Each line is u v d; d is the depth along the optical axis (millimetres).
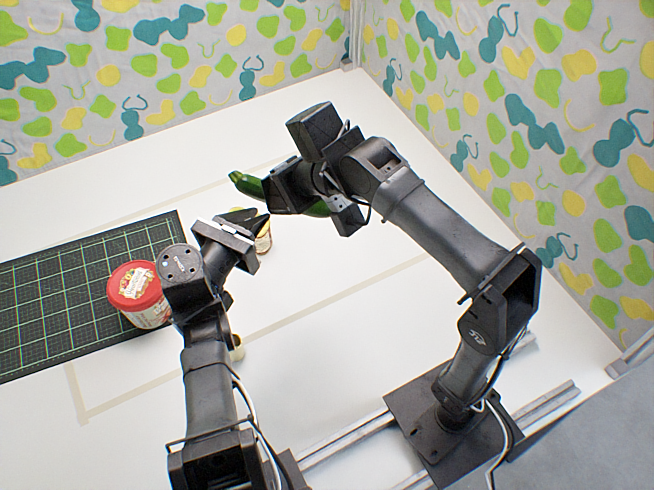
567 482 1688
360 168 669
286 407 1028
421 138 1438
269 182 846
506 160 1173
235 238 781
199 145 1426
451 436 951
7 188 1344
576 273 1117
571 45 896
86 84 1257
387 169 678
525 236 1222
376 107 1508
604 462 1721
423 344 1101
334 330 1119
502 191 1231
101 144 1398
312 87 1557
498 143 1174
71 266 1208
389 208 656
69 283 1182
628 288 1002
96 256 1223
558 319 1131
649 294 962
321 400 1035
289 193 814
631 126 855
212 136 1445
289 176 826
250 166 1383
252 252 786
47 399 1039
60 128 1307
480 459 938
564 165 1022
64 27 1139
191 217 1289
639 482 1687
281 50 1457
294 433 1000
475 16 1076
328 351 1093
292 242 1247
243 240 779
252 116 1489
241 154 1407
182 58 1329
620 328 1065
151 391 1047
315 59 1538
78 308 1147
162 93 1375
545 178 1084
